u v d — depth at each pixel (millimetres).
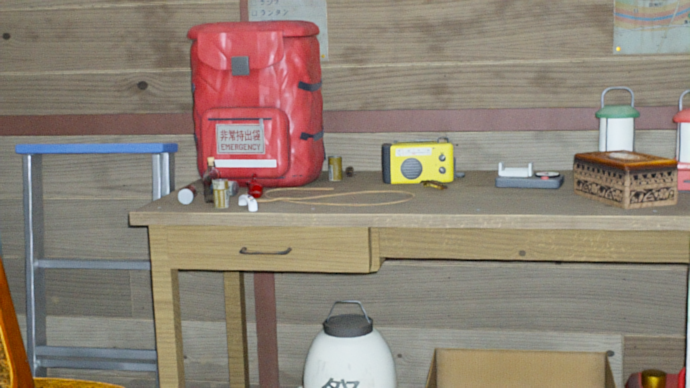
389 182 2366
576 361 2384
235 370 2694
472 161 2540
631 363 2551
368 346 2302
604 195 2043
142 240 2770
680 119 2111
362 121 2577
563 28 2433
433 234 2028
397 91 2546
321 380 2296
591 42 2425
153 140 2709
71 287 2842
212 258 2114
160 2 2633
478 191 2228
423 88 2531
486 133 2520
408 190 2272
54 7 2702
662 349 2528
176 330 2195
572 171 2462
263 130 2277
